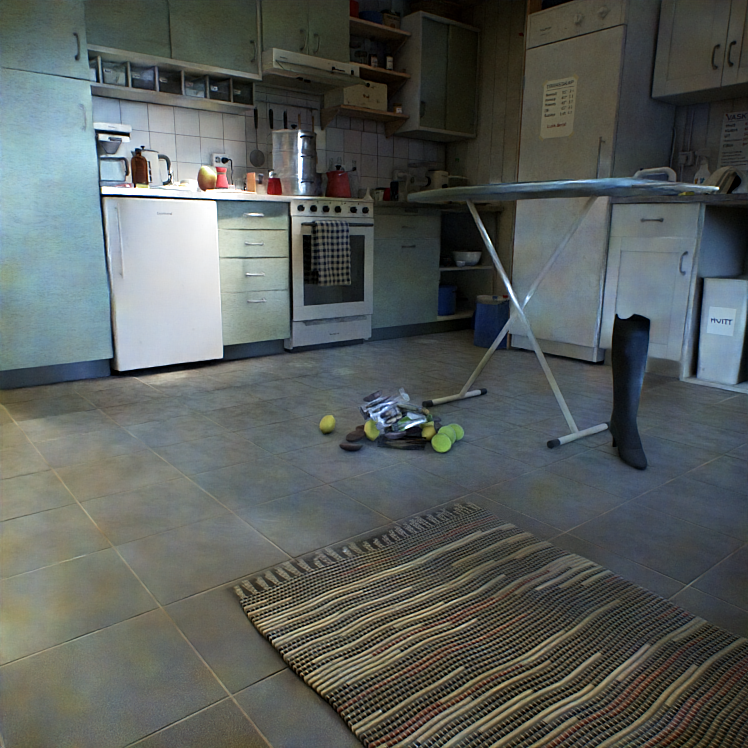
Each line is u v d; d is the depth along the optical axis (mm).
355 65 3961
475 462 1990
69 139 2729
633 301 3253
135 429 2278
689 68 3130
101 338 2968
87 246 2854
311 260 3572
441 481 1836
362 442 2166
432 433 2167
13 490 1741
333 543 1468
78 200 2796
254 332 3477
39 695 981
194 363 3401
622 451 2015
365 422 2392
